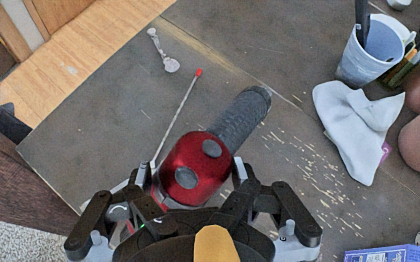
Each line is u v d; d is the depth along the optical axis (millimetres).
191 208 243
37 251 1317
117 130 630
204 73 700
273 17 786
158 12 1928
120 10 1916
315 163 634
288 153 639
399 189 624
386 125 672
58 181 578
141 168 231
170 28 745
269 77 709
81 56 1757
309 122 671
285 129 660
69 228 967
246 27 764
